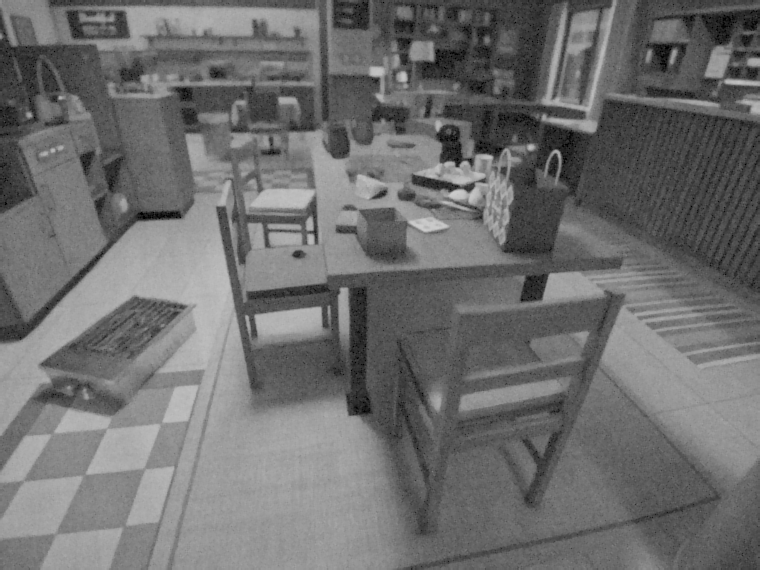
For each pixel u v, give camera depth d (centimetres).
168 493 124.1
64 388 151.2
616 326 214.9
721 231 252.3
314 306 155.2
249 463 134.7
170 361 179.7
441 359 113.6
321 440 144.2
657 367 185.1
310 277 154.4
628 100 315.4
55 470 128.6
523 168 126.8
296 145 650.5
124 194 312.3
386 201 154.3
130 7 667.9
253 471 132.1
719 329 213.4
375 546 112.2
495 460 138.6
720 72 444.3
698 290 252.5
